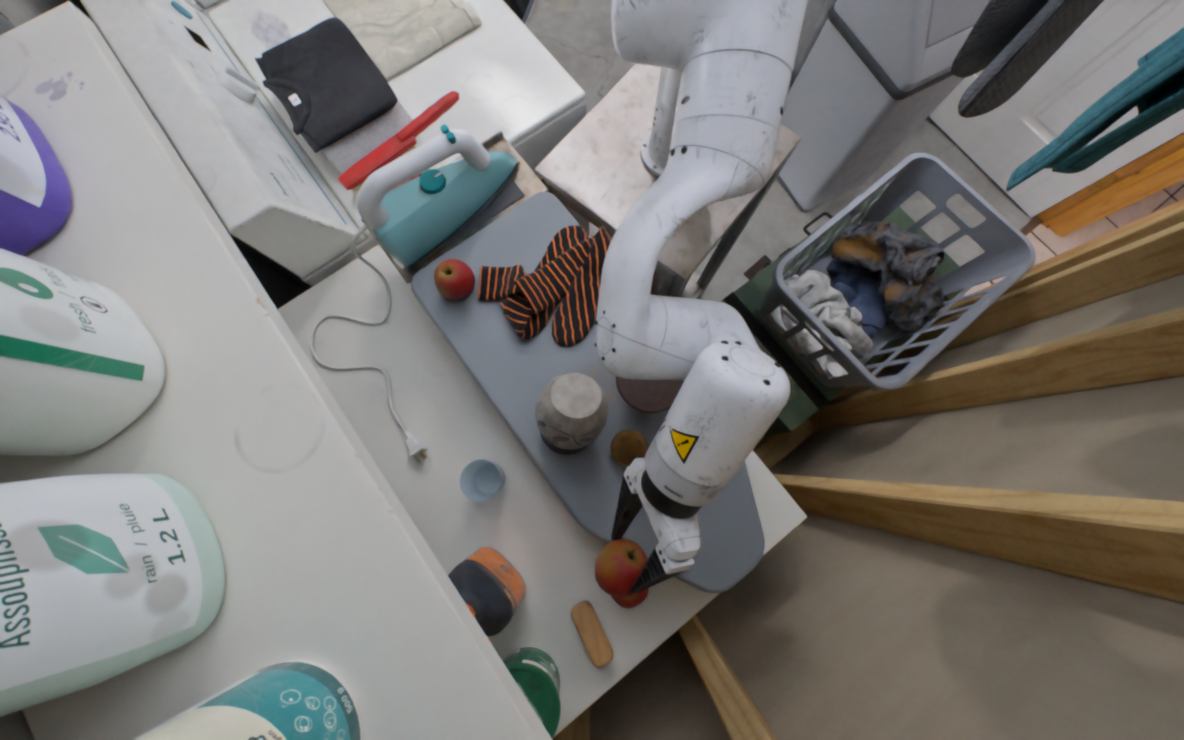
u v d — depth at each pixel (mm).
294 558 276
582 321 689
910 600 595
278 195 696
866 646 578
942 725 428
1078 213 1743
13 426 235
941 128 1938
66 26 363
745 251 1825
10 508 195
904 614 581
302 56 827
